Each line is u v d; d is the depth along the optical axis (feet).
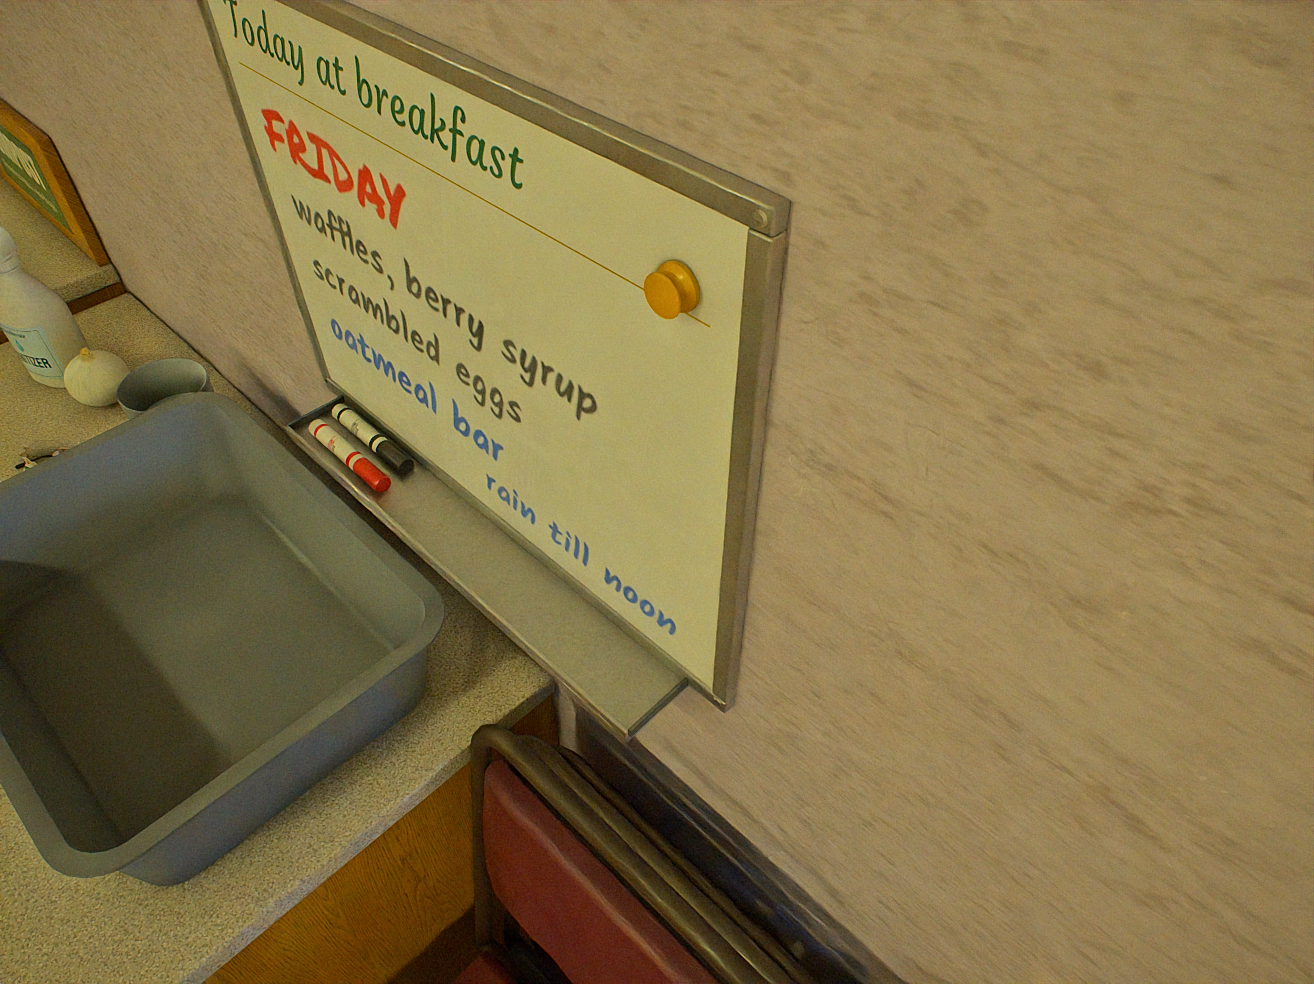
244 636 3.526
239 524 3.924
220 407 3.765
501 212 1.966
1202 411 1.140
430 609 3.060
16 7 3.851
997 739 1.766
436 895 3.710
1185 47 0.951
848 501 1.710
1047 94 1.073
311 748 2.927
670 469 2.025
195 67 2.830
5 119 4.797
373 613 3.491
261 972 3.054
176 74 2.972
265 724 3.266
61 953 2.749
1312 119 0.907
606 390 2.042
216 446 3.912
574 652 2.600
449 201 2.096
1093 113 1.048
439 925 3.874
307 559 3.772
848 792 2.297
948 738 1.878
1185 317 1.095
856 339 1.485
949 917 2.265
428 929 3.817
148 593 3.669
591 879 2.752
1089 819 1.698
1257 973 1.595
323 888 3.068
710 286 1.614
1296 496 1.113
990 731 1.769
